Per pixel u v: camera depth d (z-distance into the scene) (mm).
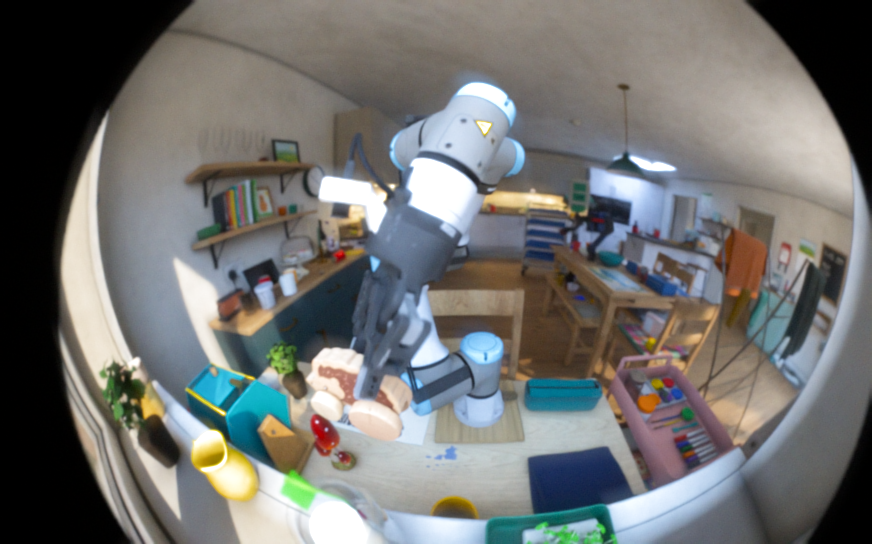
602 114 1866
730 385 1283
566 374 1728
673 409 529
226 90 402
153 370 333
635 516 150
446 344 991
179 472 97
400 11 544
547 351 2006
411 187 165
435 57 1116
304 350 1096
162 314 416
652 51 547
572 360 1881
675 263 1829
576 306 1748
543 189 4722
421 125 192
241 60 354
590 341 2129
